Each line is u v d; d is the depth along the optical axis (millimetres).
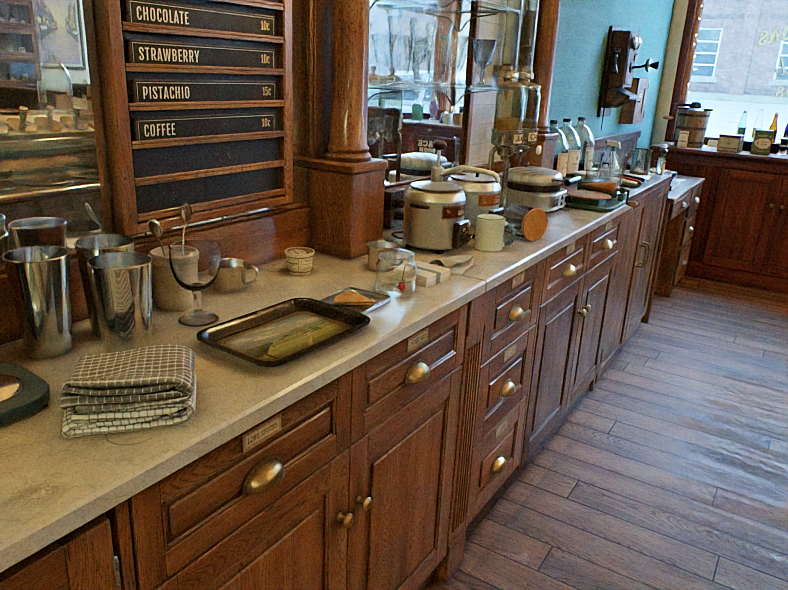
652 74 5012
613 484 2436
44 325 1102
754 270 4843
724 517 2281
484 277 1689
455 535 1917
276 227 1710
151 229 1281
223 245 1565
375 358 1314
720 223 4888
